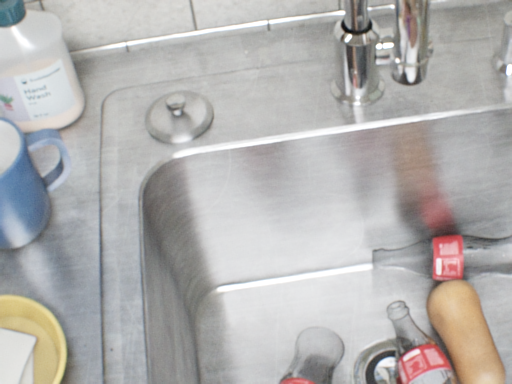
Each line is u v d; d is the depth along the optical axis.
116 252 0.710
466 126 0.820
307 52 0.866
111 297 0.680
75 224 0.734
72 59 0.873
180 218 0.836
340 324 0.909
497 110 0.810
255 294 0.937
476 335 0.838
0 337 0.644
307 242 0.911
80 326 0.666
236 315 0.920
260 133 0.794
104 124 0.806
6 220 0.683
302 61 0.853
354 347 0.890
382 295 0.931
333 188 0.854
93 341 0.657
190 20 0.863
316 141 0.801
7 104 0.772
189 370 0.817
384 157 0.833
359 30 0.756
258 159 0.806
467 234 0.949
